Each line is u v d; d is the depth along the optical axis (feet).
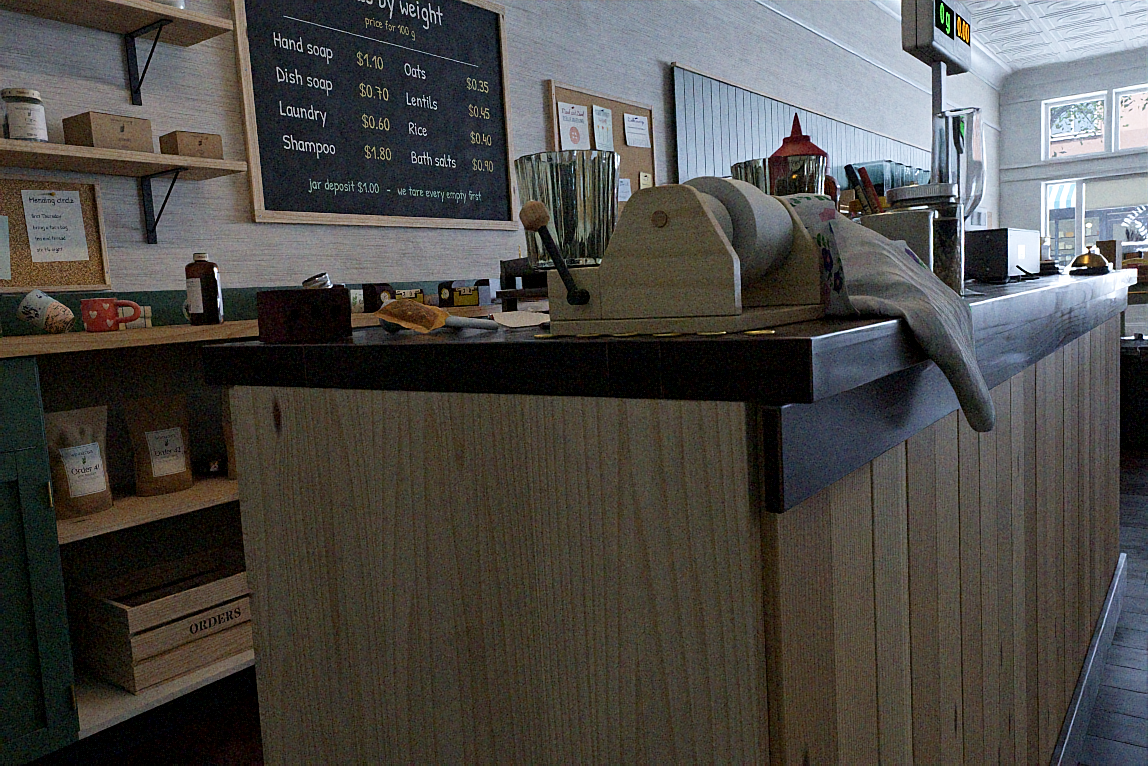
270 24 8.580
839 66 21.385
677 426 1.899
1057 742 5.114
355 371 2.501
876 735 2.432
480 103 11.012
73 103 7.172
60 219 7.065
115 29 7.342
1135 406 14.301
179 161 7.138
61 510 6.301
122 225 7.497
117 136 6.887
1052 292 4.087
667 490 1.933
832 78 21.019
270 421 2.783
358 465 2.552
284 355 2.689
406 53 10.005
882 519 2.449
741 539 1.839
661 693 2.007
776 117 18.134
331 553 2.676
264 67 8.531
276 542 2.841
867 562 2.353
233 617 7.042
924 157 27.152
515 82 11.616
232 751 6.265
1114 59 33.797
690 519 1.907
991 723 3.656
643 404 1.944
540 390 2.106
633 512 1.994
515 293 8.334
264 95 8.534
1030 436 4.351
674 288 2.024
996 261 6.214
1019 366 3.826
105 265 7.337
